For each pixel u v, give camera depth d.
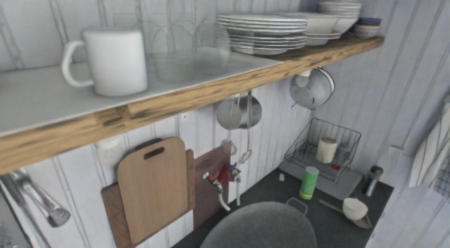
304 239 1.145
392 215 1.499
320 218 1.206
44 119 0.278
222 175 1.078
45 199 0.445
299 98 1.115
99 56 0.323
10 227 0.377
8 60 0.450
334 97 1.507
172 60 0.577
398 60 1.224
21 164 0.269
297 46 0.699
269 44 0.658
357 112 1.443
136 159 0.701
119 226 0.766
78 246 0.703
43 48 0.482
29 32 0.458
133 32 0.333
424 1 1.089
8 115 0.284
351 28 1.205
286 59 0.642
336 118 1.542
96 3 0.521
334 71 1.456
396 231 1.516
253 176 1.377
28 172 0.409
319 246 1.065
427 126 1.230
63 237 0.659
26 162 0.272
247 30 0.630
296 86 1.094
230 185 1.224
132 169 0.705
